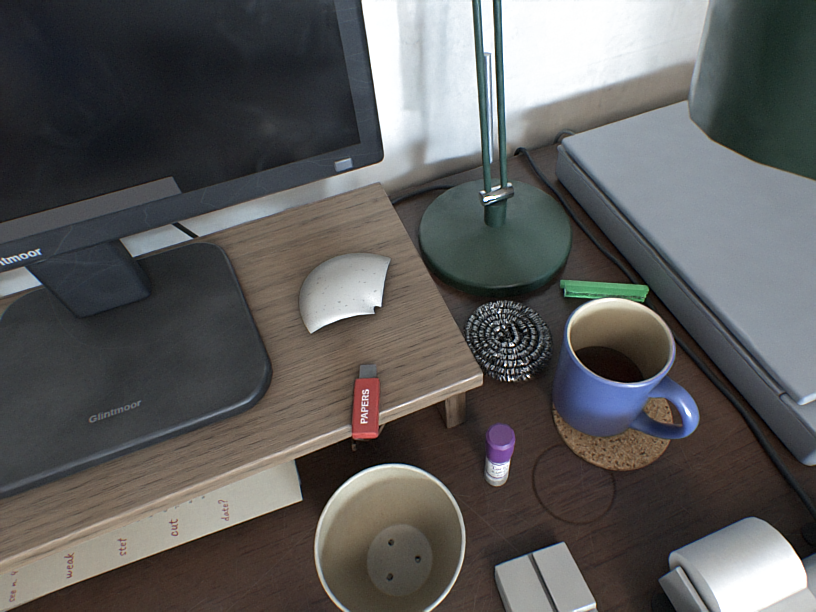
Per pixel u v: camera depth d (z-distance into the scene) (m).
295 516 0.437
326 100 0.316
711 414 0.466
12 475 0.357
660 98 0.751
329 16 0.281
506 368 0.478
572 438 0.455
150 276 0.457
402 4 0.526
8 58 0.245
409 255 0.471
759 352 0.433
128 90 0.273
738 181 0.550
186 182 0.323
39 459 0.363
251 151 0.323
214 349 0.407
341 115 0.327
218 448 0.374
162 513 0.434
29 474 0.357
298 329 0.431
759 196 0.536
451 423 0.467
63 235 0.320
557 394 0.451
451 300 0.558
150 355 0.408
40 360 0.412
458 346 0.412
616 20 0.630
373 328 0.427
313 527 0.431
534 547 0.411
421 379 0.396
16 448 0.369
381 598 0.386
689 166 0.569
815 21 0.128
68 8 0.240
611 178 0.565
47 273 0.388
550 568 0.381
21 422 0.381
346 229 0.496
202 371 0.396
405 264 0.465
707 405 0.471
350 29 0.291
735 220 0.518
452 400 0.433
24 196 0.294
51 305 0.444
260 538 0.428
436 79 0.600
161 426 0.372
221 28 0.267
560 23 0.605
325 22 0.283
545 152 0.691
